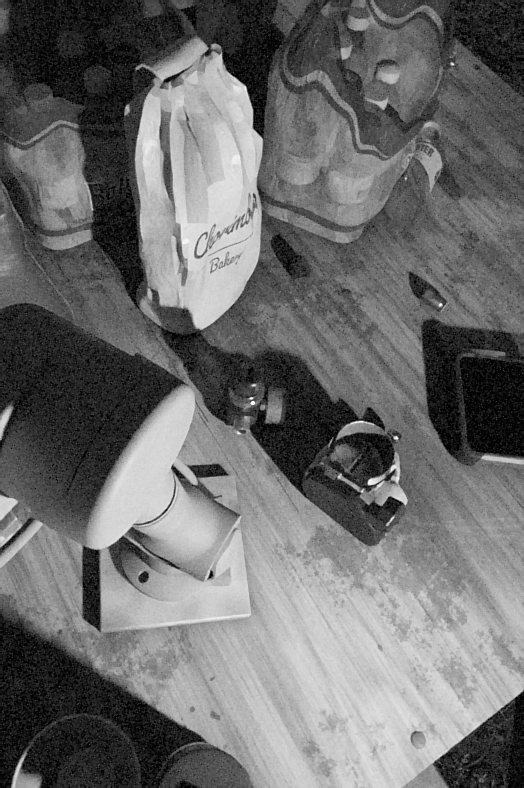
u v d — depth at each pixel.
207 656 0.619
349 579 0.666
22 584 0.637
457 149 1.016
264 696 0.606
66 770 0.560
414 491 0.721
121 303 0.815
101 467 0.194
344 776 0.579
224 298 0.793
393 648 0.636
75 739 0.559
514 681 0.631
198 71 0.598
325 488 0.648
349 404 0.770
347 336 0.819
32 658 0.605
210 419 0.744
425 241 0.912
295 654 0.626
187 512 0.470
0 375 0.201
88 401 0.201
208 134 0.608
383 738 0.597
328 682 0.616
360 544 0.686
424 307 0.853
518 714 0.820
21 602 0.629
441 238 0.917
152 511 0.350
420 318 0.843
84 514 0.199
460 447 0.718
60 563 0.650
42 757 0.538
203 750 0.468
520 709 0.819
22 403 0.201
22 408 0.200
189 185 0.625
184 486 0.542
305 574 0.665
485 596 0.670
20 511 0.673
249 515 0.691
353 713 0.605
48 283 0.603
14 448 0.201
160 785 0.456
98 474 0.195
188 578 0.618
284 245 0.886
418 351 0.816
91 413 0.199
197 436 0.732
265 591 0.653
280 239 0.891
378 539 0.652
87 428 0.197
